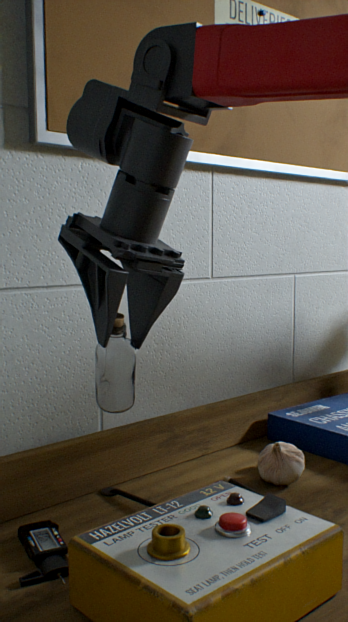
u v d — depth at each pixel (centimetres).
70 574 52.0
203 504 58.3
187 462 87.1
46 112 69.6
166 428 84.1
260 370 101.7
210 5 85.1
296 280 106.5
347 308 118.0
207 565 47.4
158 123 55.0
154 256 56.8
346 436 86.0
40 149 71.4
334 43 44.8
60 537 62.2
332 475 82.3
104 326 57.5
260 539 51.5
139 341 60.4
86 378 78.1
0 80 67.5
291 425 93.4
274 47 47.5
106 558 48.7
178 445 85.9
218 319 93.9
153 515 56.0
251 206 97.0
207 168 89.8
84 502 73.8
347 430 88.2
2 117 68.0
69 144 71.9
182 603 42.5
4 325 70.0
